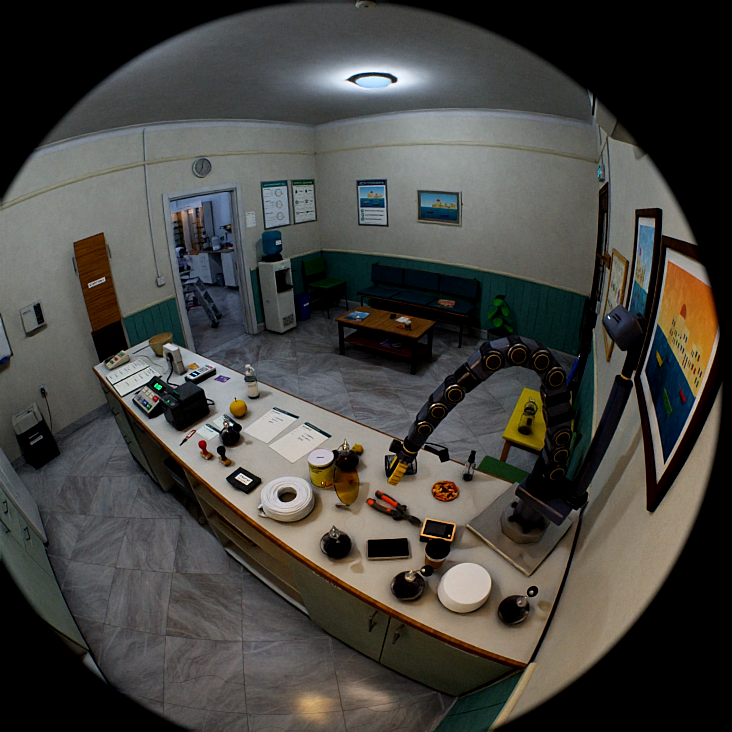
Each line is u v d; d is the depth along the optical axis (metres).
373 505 1.054
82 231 2.450
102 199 2.489
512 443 1.953
